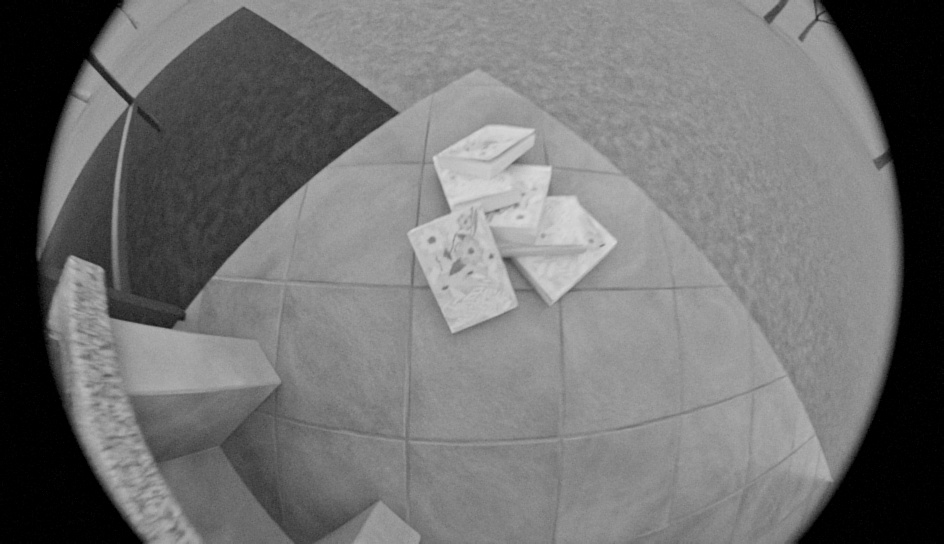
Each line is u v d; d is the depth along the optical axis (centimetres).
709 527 35.8
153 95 89.4
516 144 57.1
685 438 45.4
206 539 19.7
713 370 50.2
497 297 49.5
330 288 55.3
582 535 39.2
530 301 55.4
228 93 79.7
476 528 40.5
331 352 51.2
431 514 41.4
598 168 66.0
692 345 52.3
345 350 51.5
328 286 55.4
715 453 43.3
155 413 19.4
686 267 58.3
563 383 50.4
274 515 37.8
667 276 57.5
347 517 39.9
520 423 48.0
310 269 56.4
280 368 49.5
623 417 47.9
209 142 71.0
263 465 42.0
